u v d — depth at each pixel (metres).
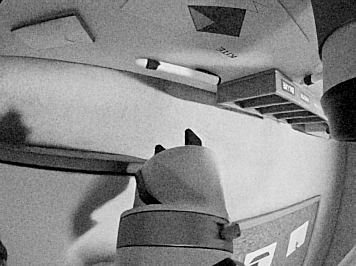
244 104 0.370
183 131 0.384
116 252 0.105
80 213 0.170
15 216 0.131
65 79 0.274
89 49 0.229
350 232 0.874
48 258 0.145
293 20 0.136
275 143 0.537
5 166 0.131
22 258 0.126
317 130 0.525
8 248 0.119
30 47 0.184
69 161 0.168
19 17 0.123
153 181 0.137
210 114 0.417
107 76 0.311
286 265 0.600
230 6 0.138
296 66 0.228
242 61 0.246
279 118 0.427
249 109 0.384
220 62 0.258
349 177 0.984
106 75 0.310
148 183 0.140
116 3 0.141
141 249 0.093
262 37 0.177
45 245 0.146
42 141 0.255
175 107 0.376
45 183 0.154
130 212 0.113
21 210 0.136
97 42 0.212
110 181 0.189
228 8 0.141
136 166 0.203
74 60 0.260
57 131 0.269
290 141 0.583
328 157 0.800
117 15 0.160
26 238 0.135
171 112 0.372
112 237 0.185
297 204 0.595
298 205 0.593
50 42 0.183
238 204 0.458
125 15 0.161
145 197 0.111
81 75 0.288
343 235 0.917
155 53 0.246
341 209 0.990
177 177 0.131
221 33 0.183
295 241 0.615
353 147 0.985
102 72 0.307
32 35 0.158
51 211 0.155
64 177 0.165
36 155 0.151
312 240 0.754
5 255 0.114
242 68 0.268
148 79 0.349
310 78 0.234
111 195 0.188
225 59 0.247
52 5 0.124
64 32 0.168
